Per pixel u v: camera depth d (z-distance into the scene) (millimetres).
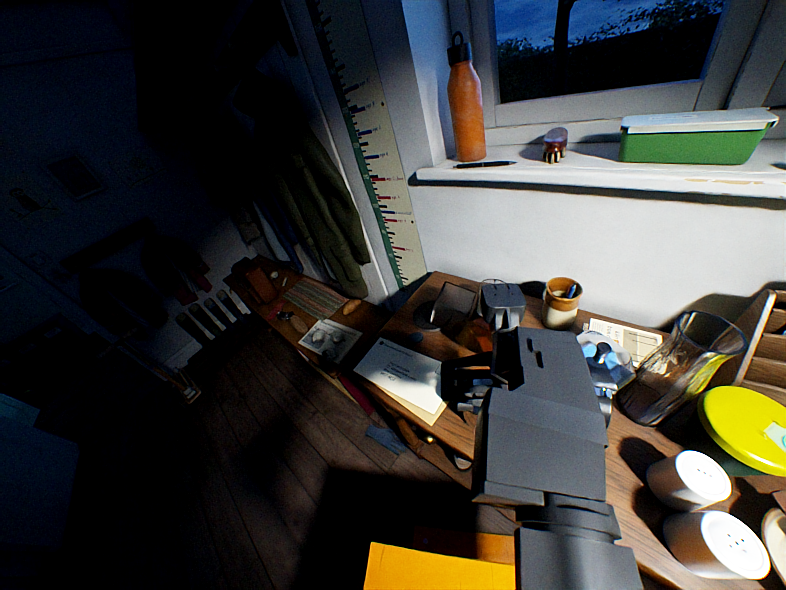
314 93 646
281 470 1154
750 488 245
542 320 540
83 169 1262
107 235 1437
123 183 1435
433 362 541
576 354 148
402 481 1008
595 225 434
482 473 109
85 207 1320
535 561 85
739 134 257
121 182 1426
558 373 140
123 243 1503
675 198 328
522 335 169
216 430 1419
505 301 270
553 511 91
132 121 1382
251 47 642
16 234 1122
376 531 881
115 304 1521
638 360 412
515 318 265
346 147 726
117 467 1345
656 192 340
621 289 469
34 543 943
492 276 692
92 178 1305
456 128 516
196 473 1221
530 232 536
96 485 1273
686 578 213
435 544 798
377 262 1032
